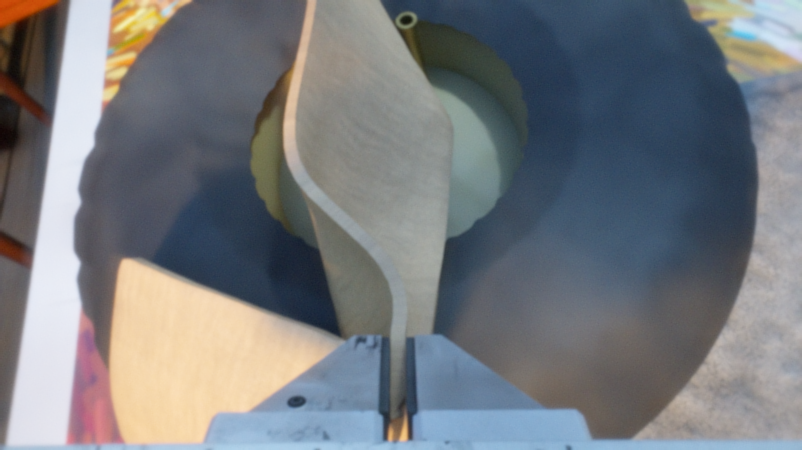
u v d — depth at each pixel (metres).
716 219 0.186
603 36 0.215
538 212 0.192
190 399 0.175
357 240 0.153
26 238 1.368
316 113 0.175
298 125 0.166
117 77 0.365
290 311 0.189
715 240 0.186
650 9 0.216
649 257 0.177
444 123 0.218
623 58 0.209
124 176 0.220
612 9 0.219
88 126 0.356
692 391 0.237
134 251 0.206
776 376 0.235
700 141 0.192
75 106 0.365
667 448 0.093
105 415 0.274
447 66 0.264
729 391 0.235
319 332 0.157
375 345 0.138
